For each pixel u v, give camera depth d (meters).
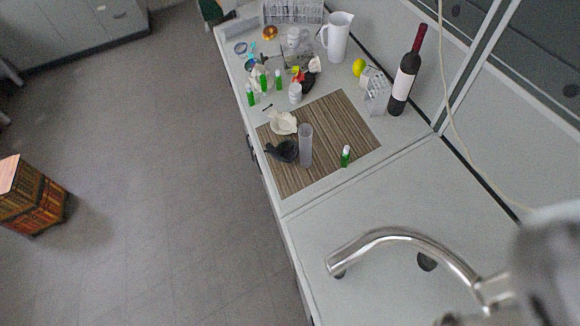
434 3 0.788
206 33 3.139
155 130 2.323
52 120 2.488
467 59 0.736
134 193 1.980
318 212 0.805
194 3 3.577
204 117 2.369
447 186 0.822
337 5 1.340
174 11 3.493
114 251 1.744
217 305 1.523
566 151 0.581
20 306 1.596
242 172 2.016
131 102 2.551
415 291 0.669
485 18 0.656
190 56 2.903
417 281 0.682
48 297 1.613
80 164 2.171
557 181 0.616
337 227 0.775
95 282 1.642
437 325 0.430
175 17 3.403
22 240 1.833
